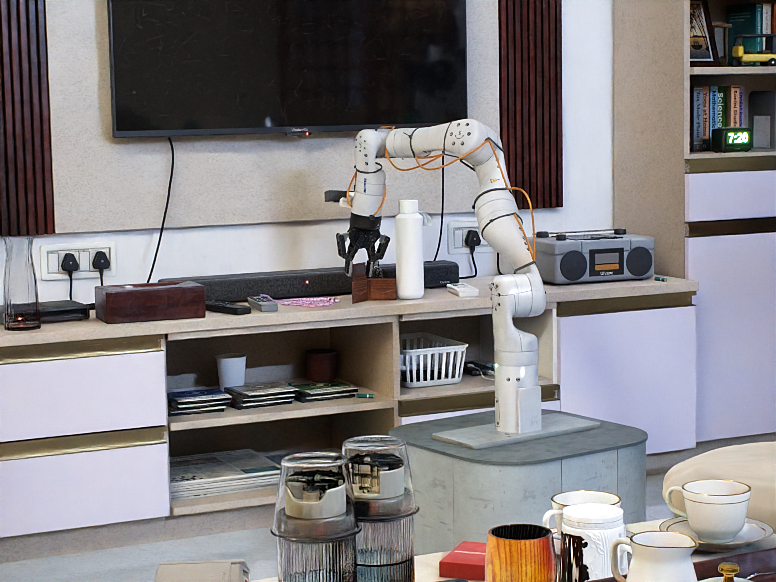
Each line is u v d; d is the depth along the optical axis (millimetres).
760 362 4489
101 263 4026
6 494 3575
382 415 4045
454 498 3295
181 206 4108
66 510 3636
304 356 4293
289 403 3929
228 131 4067
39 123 3931
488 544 1790
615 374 4220
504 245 3503
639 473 3389
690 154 4351
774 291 4486
